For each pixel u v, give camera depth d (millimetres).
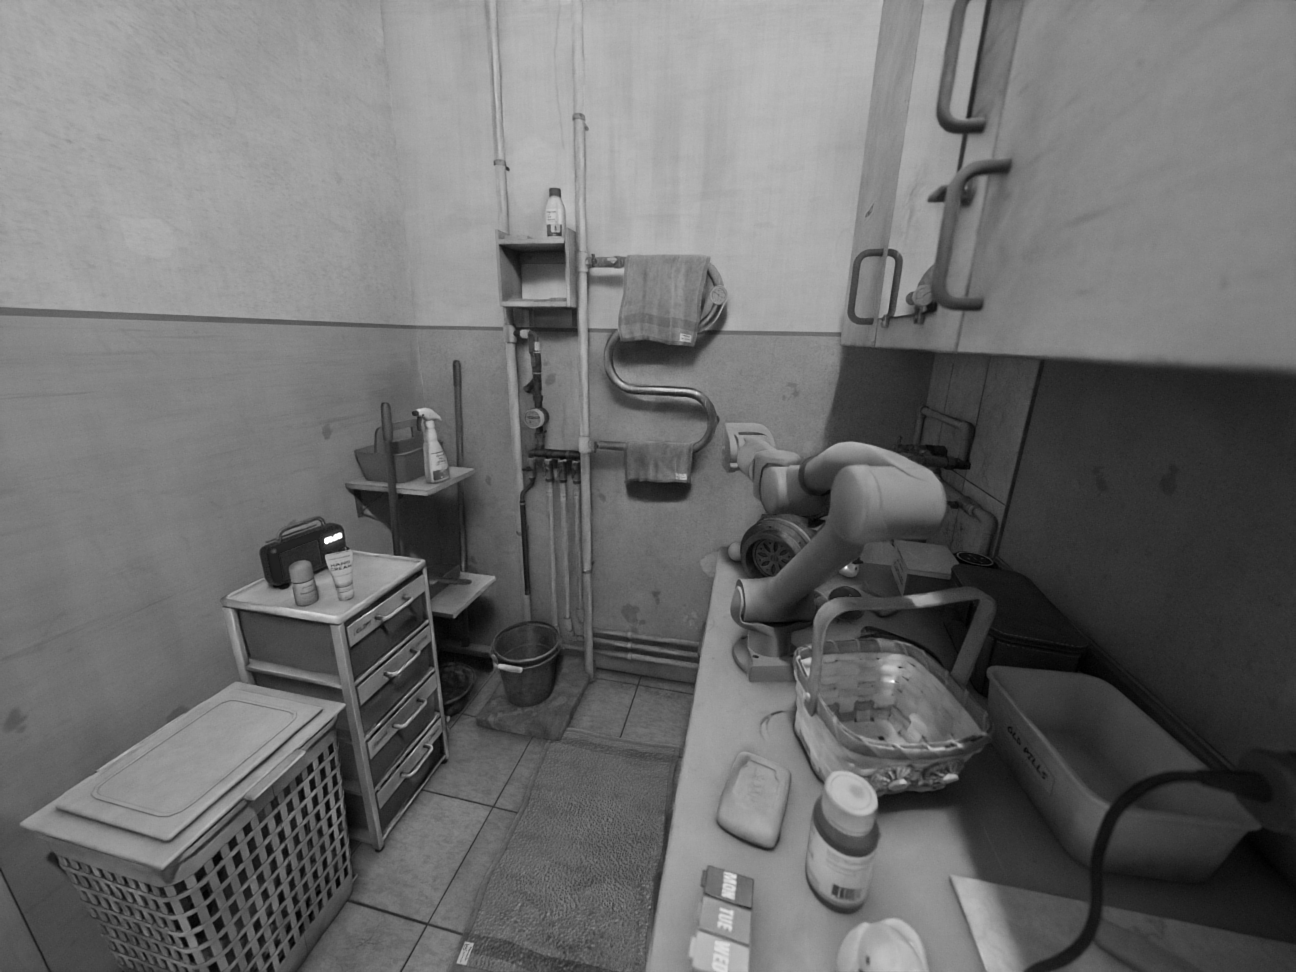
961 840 483
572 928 1127
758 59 1346
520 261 1628
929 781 488
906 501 389
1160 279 207
